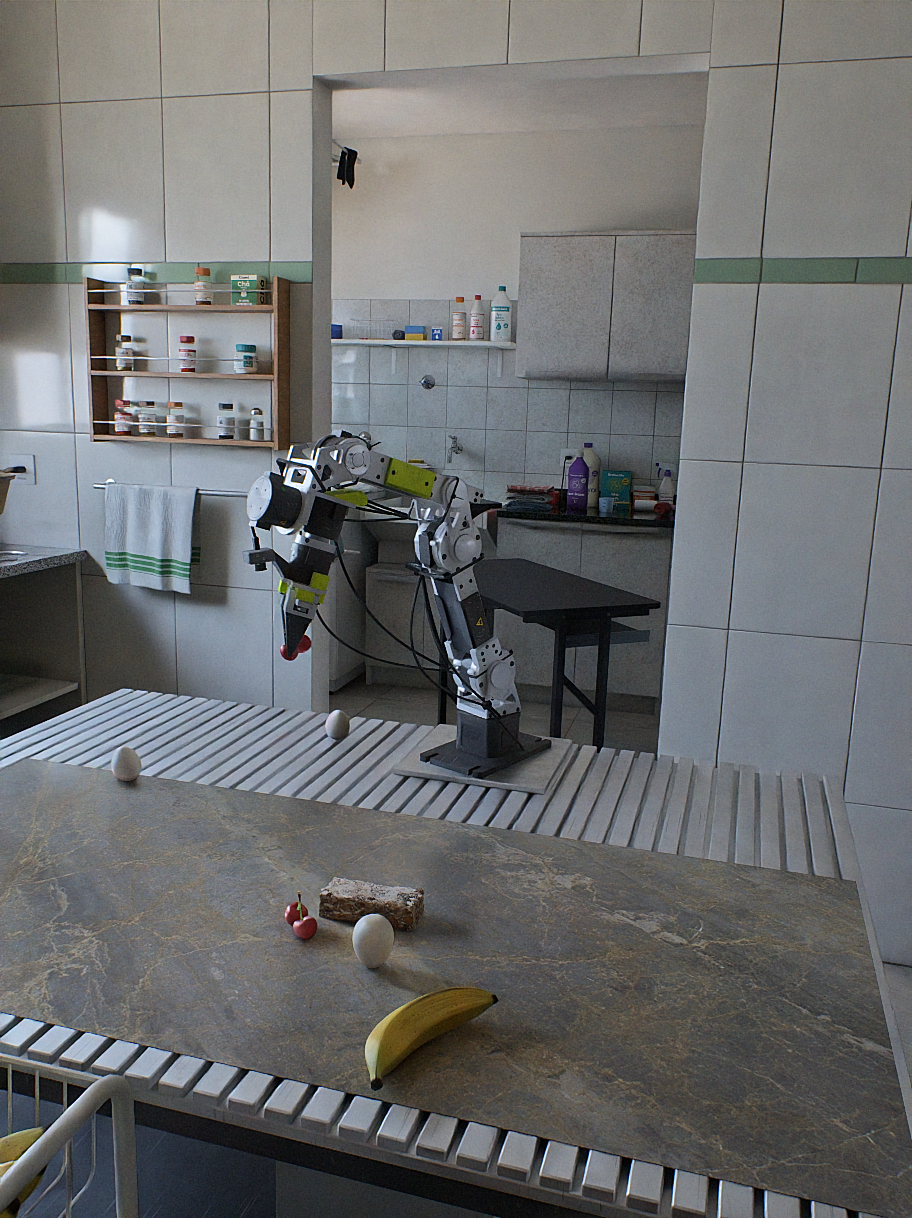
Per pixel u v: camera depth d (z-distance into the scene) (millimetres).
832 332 2232
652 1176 765
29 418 2828
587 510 4500
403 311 4866
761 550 2360
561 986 1013
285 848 1306
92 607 2889
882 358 2215
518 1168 769
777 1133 814
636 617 4314
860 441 2258
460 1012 922
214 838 1329
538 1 2268
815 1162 784
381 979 1015
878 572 2300
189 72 2516
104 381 2724
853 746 2387
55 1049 891
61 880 1200
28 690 2833
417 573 3637
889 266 2177
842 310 2218
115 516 2727
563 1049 912
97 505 2821
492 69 2349
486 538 4530
